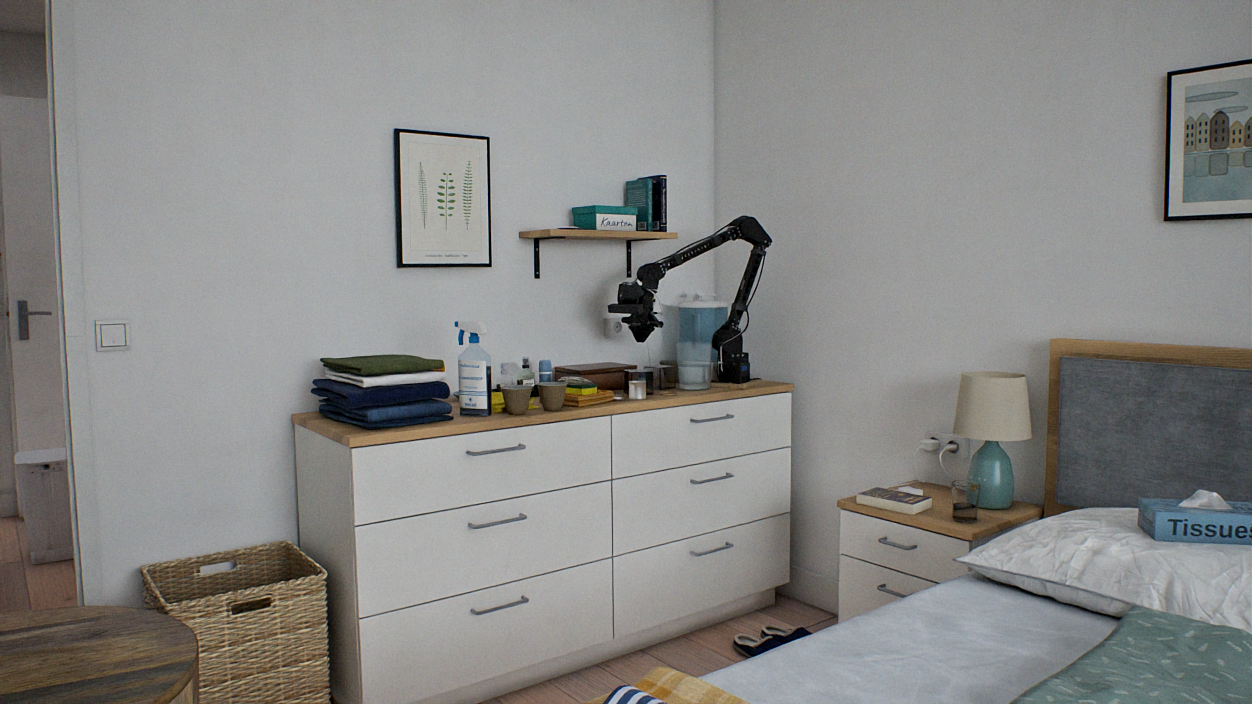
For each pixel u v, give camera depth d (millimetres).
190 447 2377
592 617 2633
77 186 2166
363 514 2178
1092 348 2285
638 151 3251
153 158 2277
